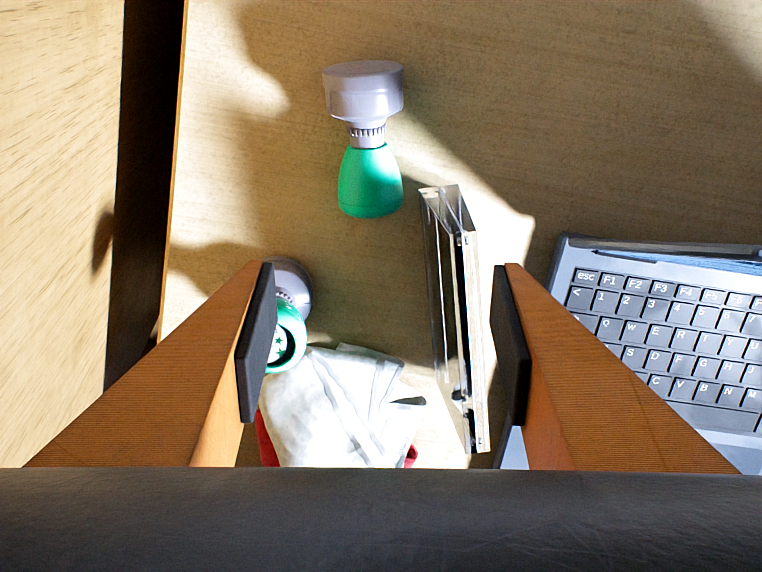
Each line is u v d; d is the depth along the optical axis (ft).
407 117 1.679
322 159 1.701
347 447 1.849
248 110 1.648
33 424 1.408
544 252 1.828
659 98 1.706
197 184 1.702
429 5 1.594
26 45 1.105
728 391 1.948
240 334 0.403
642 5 1.628
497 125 1.701
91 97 1.474
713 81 1.701
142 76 1.912
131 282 2.147
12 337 1.218
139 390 0.346
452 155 1.719
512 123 1.702
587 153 1.742
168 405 0.335
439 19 1.606
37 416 1.425
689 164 1.771
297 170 1.706
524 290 0.441
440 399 1.965
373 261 1.804
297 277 1.715
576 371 0.363
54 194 1.325
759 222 1.840
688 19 1.646
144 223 2.216
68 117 1.345
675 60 1.677
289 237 1.765
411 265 1.815
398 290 1.838
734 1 1.640
